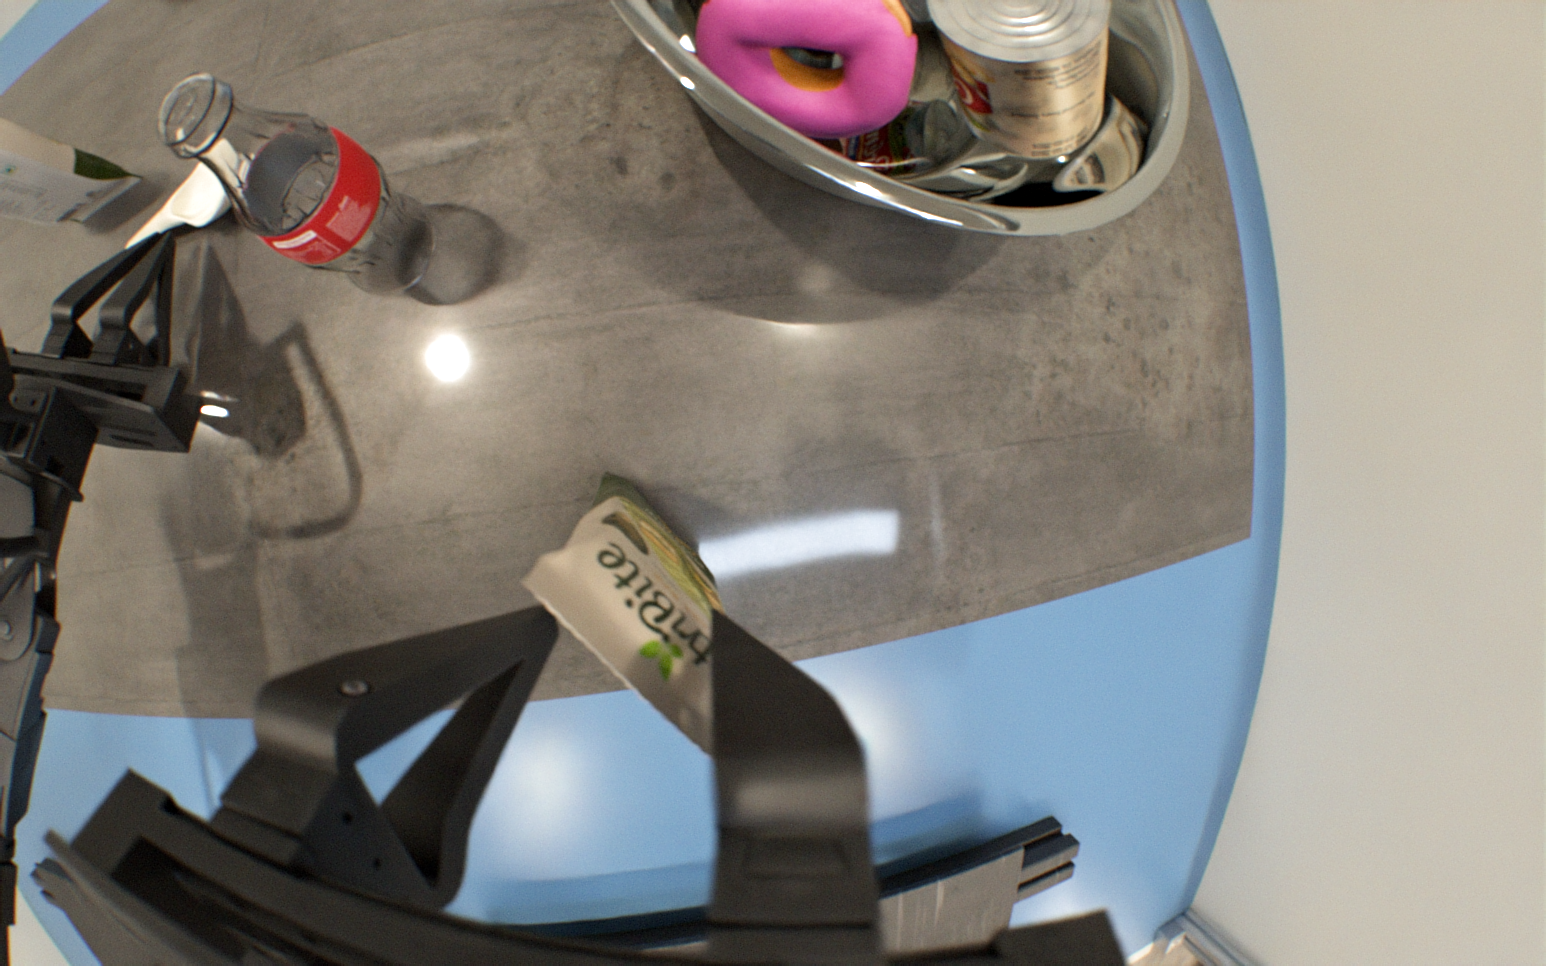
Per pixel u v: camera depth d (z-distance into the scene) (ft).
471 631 0.366
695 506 0.985
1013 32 0.592
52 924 0.670
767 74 0.758
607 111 0.859
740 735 0.236
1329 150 0.898
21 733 0.300
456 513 0.908
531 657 0.424
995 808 1.228
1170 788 1.387
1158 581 1.233
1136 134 0.708
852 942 0.167
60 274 0.616
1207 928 1.455
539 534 0.941
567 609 0.371
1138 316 1.117
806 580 1.042
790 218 0.947
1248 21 0.961
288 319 0.796
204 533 0.804
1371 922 0.766
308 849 0.182
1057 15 0.559
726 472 0.988
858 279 0.985
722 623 0.416
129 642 0.774
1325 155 0.917
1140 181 0.650
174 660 0.808
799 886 0.187
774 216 0.942
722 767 0.216
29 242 0.558
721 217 0.925
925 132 0.965
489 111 0.818
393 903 0.172
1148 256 1.105
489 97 0.813
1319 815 1.099
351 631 0.892
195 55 0.628
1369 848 0.873
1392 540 0.942
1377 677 0.970
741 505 1.000
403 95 0.777
